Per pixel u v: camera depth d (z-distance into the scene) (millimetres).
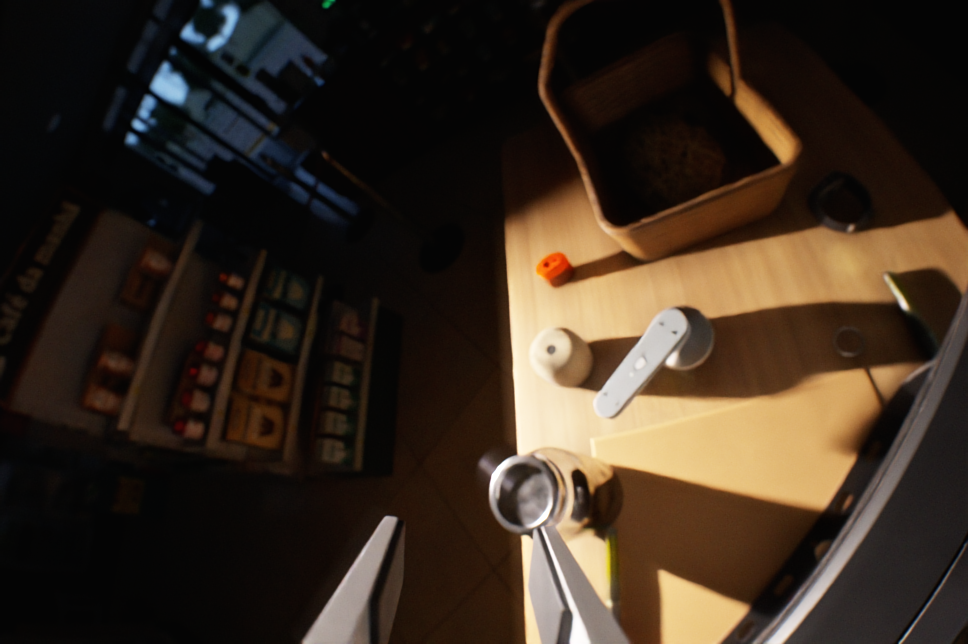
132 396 1030
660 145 539
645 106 627
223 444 1473
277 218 3483
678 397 439
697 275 482
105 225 1234
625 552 401
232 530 2455
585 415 499
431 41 2070
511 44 1951
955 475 83
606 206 513
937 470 88
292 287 1657
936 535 80
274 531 2158
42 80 2046
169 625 2377
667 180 521
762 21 1563
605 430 475
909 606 76
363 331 1895
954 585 70
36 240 998
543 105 2276
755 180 368
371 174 2985
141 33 3180
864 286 354
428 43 2080
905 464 96
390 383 1965
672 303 488
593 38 2053
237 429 1272
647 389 465
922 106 993
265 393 1411
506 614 1230
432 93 2253
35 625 1608
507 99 2473
